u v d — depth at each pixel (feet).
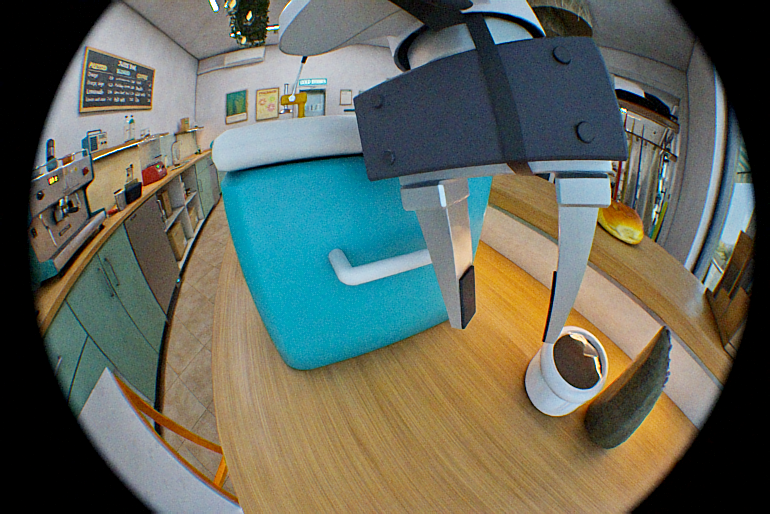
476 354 0.839
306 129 0.407
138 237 2.534
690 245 1.400
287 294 0.550
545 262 1.212
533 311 1.037
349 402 0.644
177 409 1.692
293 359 0.681
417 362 0.815
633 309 0.628
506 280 1.277
